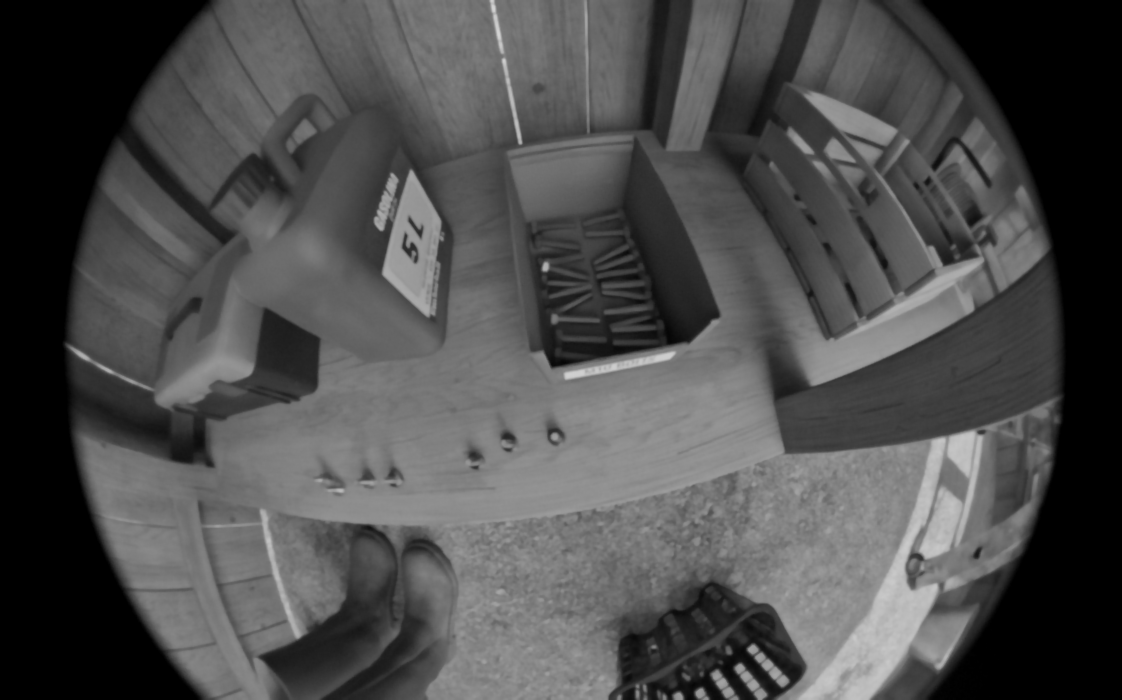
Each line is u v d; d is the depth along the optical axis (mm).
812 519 441
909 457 435
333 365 359
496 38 311
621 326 328
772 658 285
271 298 168
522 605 440
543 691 367
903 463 434
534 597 445
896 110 298
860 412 175
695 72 291
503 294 372
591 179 343
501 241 396
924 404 106
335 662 211
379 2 177
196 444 323
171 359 189
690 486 492
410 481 310
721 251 375
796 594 390
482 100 427
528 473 308
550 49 349
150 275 195
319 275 161
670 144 429
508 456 315
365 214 188
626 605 430
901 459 439
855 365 315
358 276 192
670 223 266
